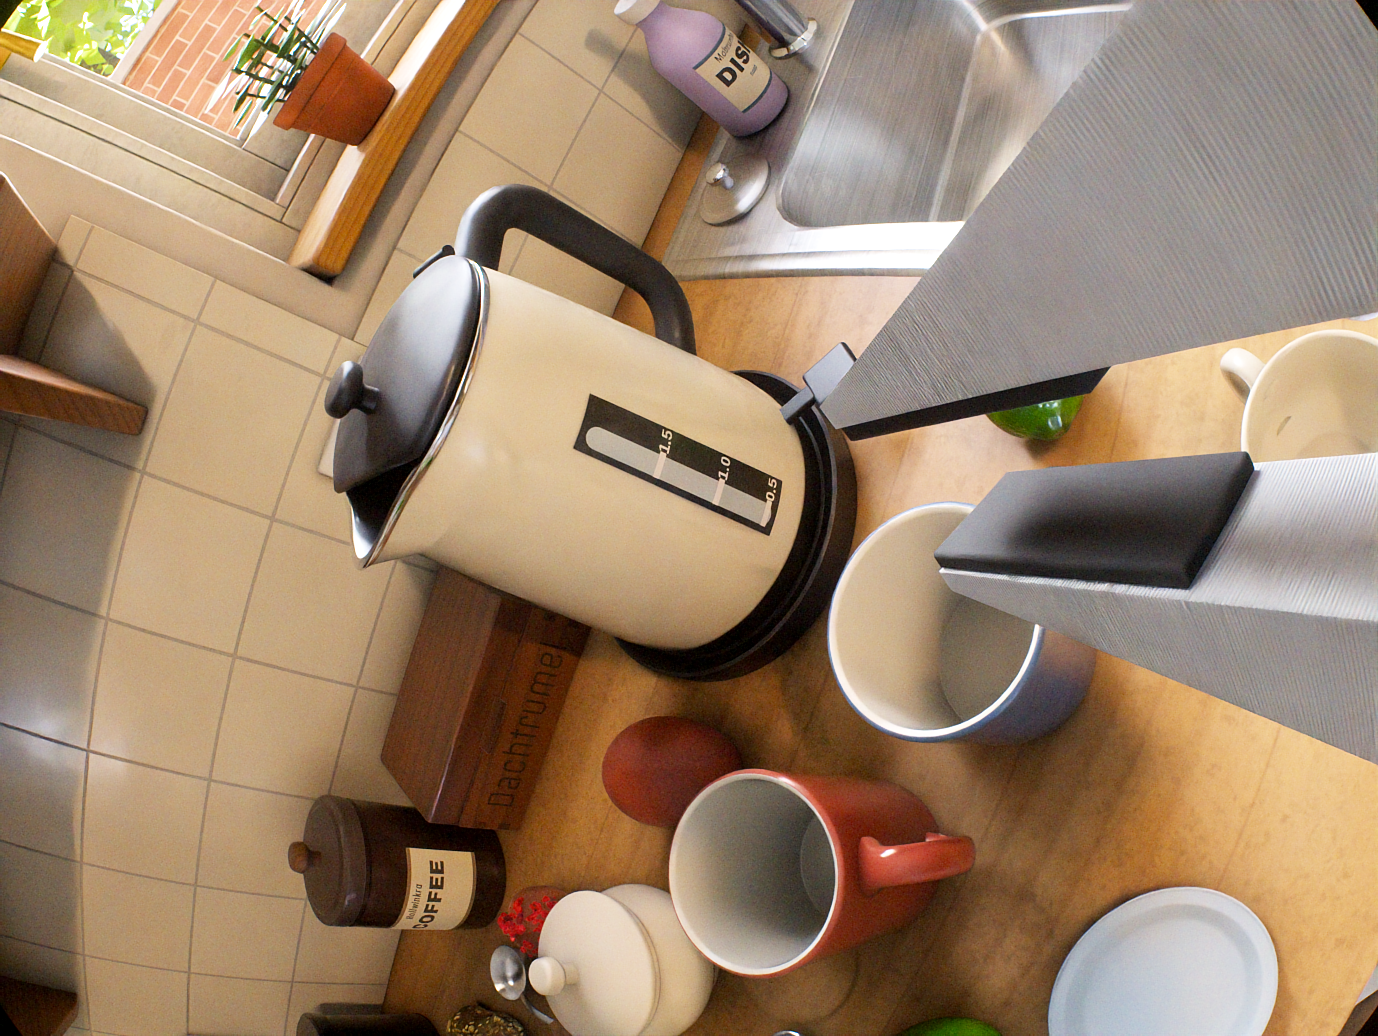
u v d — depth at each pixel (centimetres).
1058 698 24.5
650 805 35.4
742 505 34.2
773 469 35.7
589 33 51.7
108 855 37.7
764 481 35.0
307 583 47.1
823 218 53.5
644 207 59.4
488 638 45.0
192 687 42.1
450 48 43.0
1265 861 19.7
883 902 24.9
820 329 44.0
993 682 30.1
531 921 40.4
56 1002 31.7
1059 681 23.6
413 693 49.6
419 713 48.3
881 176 56.9
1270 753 21.1
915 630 30.6
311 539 46.8
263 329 41.7
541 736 49.0
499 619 45.2
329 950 51.5
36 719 33.7
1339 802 18.2
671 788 34.9
